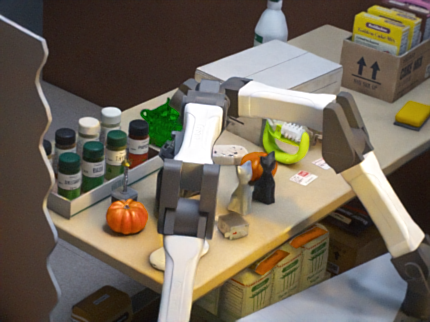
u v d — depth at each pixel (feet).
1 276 6.761
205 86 6.611
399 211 6.769
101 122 7.932
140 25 13.485
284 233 7.334
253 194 7.606
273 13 9.289
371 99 9.323
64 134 7.499
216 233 7.226
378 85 9.290
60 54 14.600
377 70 9.245
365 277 7.350
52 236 6.302
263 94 6.836
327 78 8.774
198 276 6.769
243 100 6.876
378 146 8.551
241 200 7.418
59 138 7.482
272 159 7.482
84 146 7.373
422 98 9.430
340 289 7.201
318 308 6.992
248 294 8.877
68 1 14.164
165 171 5.716
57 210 7.273
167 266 5.712
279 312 6.918
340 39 10.490
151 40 13.450
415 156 9.017
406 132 8.813
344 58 9.391
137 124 7.726
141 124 7.731
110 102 14.286
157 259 6.803
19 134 6.187
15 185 6.367
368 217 10.106
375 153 8.441
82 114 14.202
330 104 6.621
